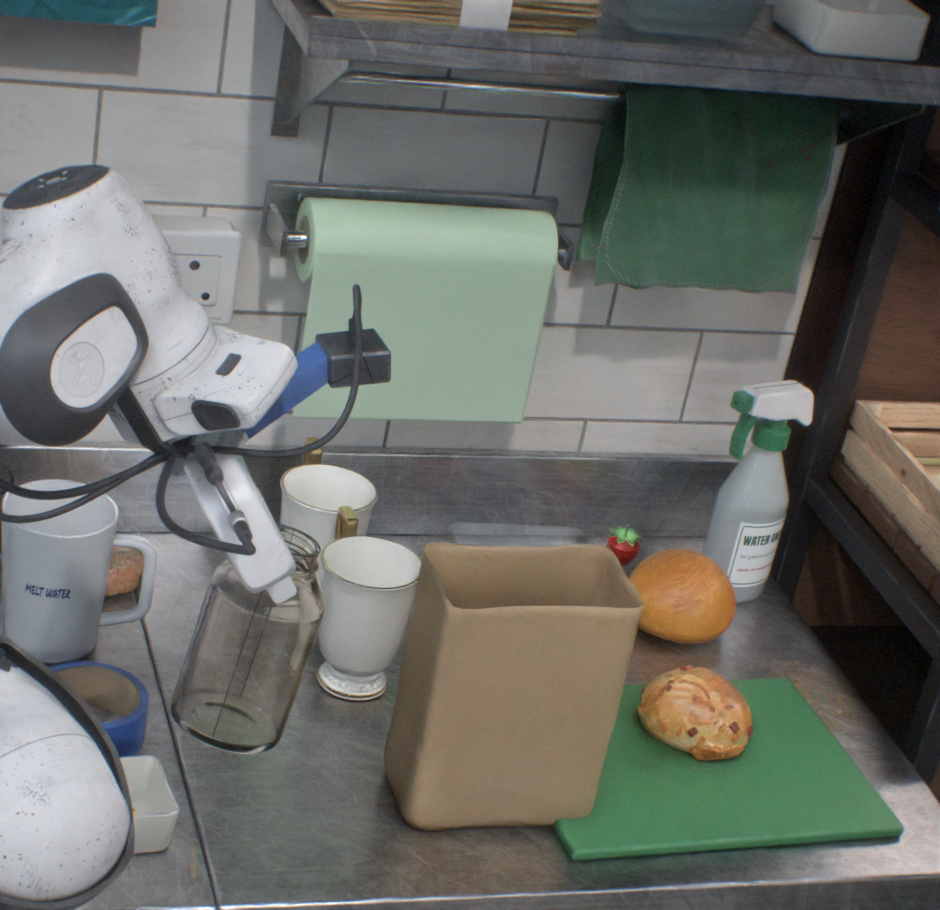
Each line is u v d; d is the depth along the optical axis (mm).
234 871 1561
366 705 1777
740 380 2064
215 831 1598
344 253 1775
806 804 1730
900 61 1752
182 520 1968
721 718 1740
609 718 1618
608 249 1851
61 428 1254
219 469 1321
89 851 1108
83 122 1763
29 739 1115
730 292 2008
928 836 1739
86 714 1170
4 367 1229
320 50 1568
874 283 1982
